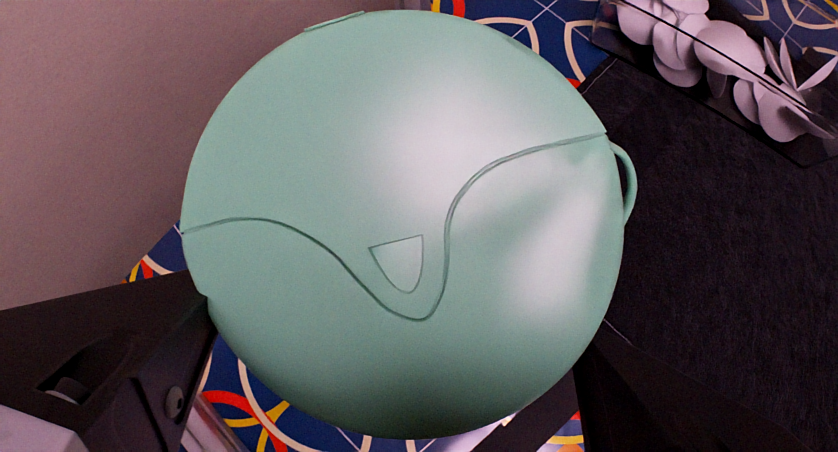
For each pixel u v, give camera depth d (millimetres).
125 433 53
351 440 319
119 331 64
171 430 69
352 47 75
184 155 572
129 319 68
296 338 84
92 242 535
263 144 79
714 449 63
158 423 64
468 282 79
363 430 86
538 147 76
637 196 340
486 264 78
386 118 76
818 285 305
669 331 313
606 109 360
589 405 94
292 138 78
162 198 597
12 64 295
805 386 287
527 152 77
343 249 80
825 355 291
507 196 76
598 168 74
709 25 330
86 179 457
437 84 75
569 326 80
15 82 308
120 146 469
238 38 495
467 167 76
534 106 74
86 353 56
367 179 78
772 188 330
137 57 403
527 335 80
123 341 62
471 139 75
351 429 87
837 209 318
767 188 330
